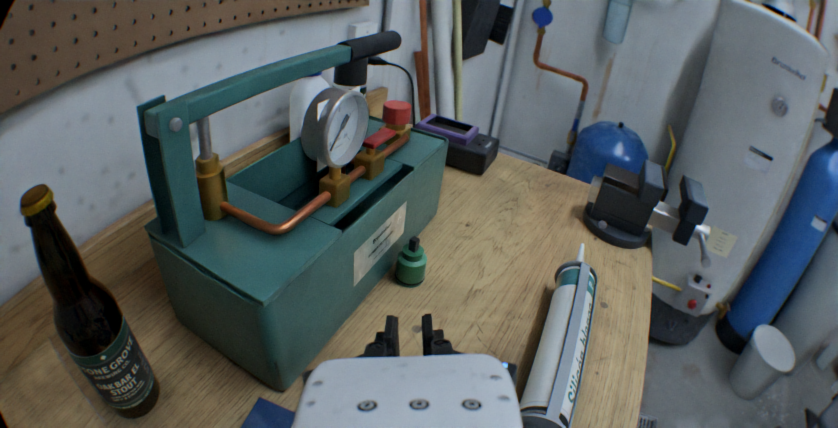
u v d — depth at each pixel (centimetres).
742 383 134.4
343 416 15.0
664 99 161.6
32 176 27.4
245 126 57.7
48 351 29.8
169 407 30.5
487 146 74.7
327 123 31.3
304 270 31.6
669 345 163.0
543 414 31.7
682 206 59.0
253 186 45.2
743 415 127.7
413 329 44.2
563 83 181.1
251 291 28.0
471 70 139.4
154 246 32.0
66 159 31.4
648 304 51.5
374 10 75.5
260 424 29.8
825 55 79.6
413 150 49.7
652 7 144.2
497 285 51.7
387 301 47.1
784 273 132.2
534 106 193.1
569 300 43.4
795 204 125.6
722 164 117.7
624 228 62.8
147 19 33.5
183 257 30.3
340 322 41.5
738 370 138.8
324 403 16.2
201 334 36.4
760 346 143.1
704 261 52.2
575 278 46.5
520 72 187.9
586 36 165.2
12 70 20.2
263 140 61.1
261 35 52.8
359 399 16.3
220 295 29.7
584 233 64.0
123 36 31.6
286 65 35.8
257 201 37.1
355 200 39.3
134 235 42.2
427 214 57.2
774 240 138.8
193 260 29.6
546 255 58.0
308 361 37.1
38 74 23.4
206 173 31.7
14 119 23.2
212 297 30.6
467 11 107.5
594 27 161.4
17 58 20.2
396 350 25.4
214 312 31.9
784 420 121.5
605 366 42.2
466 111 150.4
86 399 27.7
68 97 29.1
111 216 39.9
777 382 141.5
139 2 31.4
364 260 42.0
